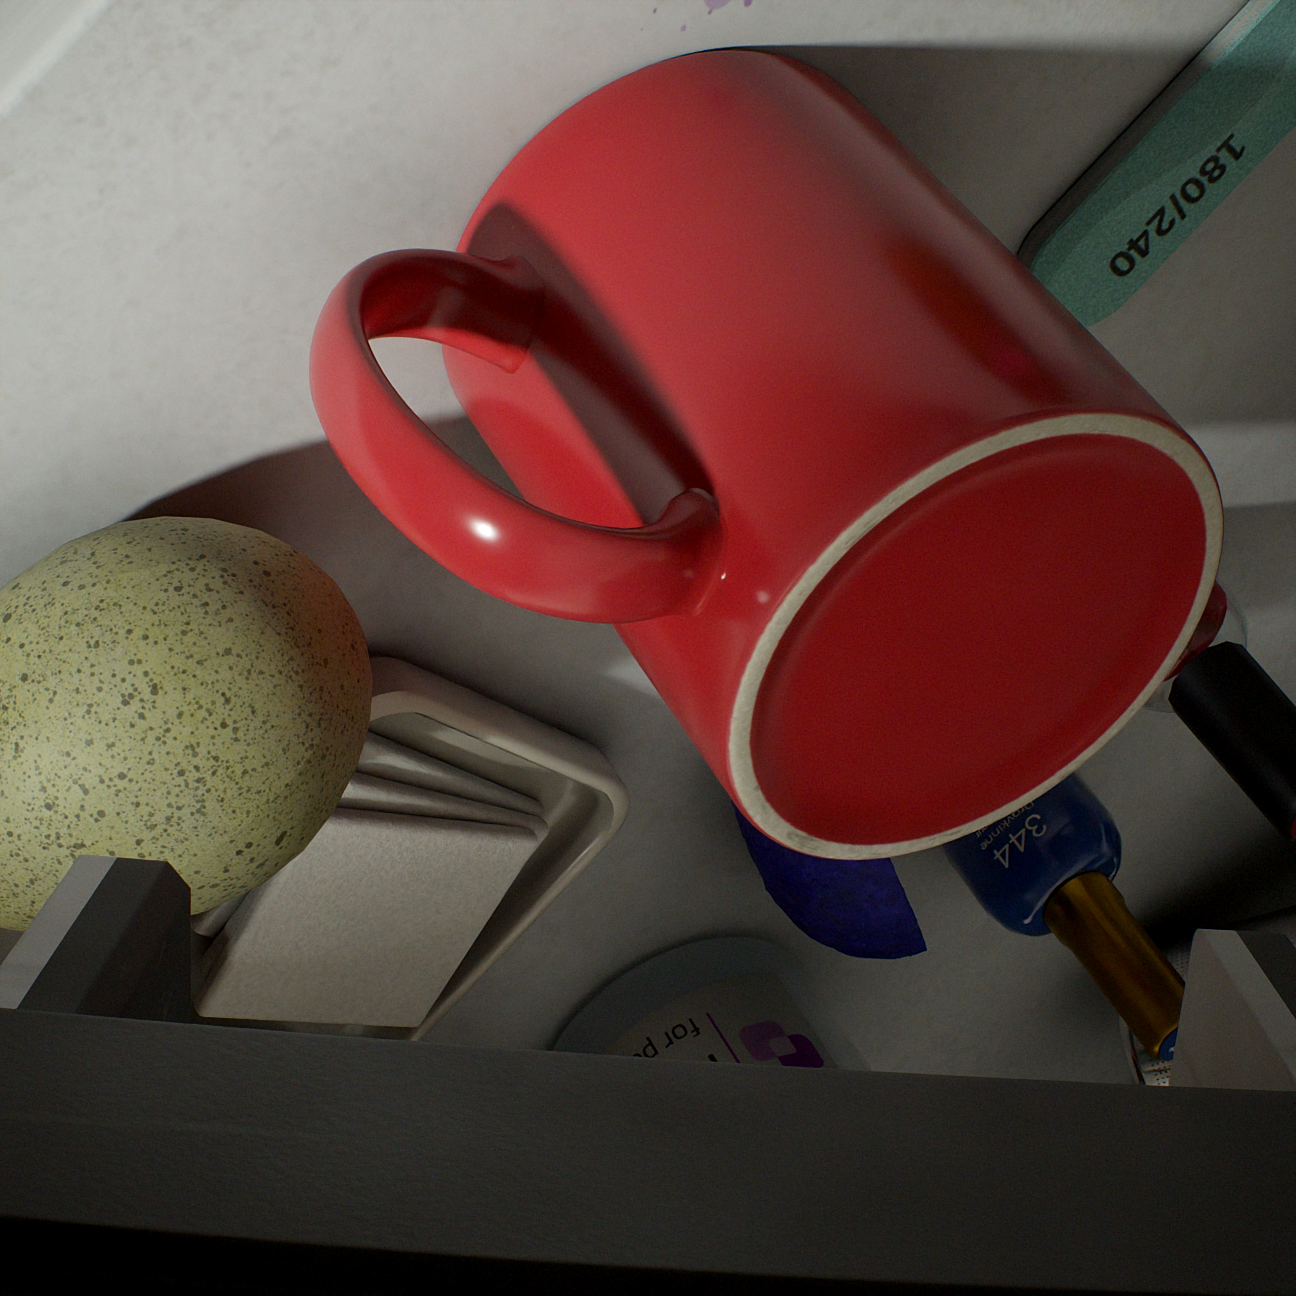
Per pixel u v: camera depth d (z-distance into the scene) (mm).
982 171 441
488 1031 540
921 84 422
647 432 359
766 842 499
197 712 367
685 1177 131
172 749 366
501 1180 130
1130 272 468
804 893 496
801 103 389
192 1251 122
